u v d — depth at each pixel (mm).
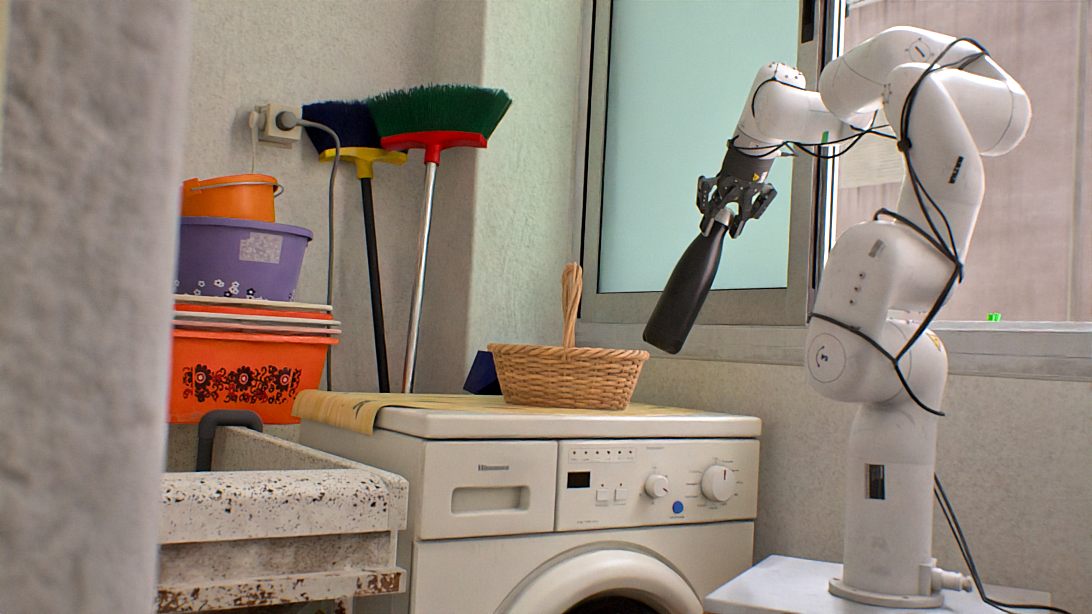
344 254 2222
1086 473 1267
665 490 1526
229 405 1809
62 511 432
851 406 1577
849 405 1580
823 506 1611
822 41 1716
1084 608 1259
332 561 1203
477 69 2157
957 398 1424
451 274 2198
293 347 1860
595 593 1447
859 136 1441
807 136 1509
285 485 1163
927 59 1237
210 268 1809
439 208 2265
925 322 1114
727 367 1810
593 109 2236
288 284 1898
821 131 1504
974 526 1390
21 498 423
